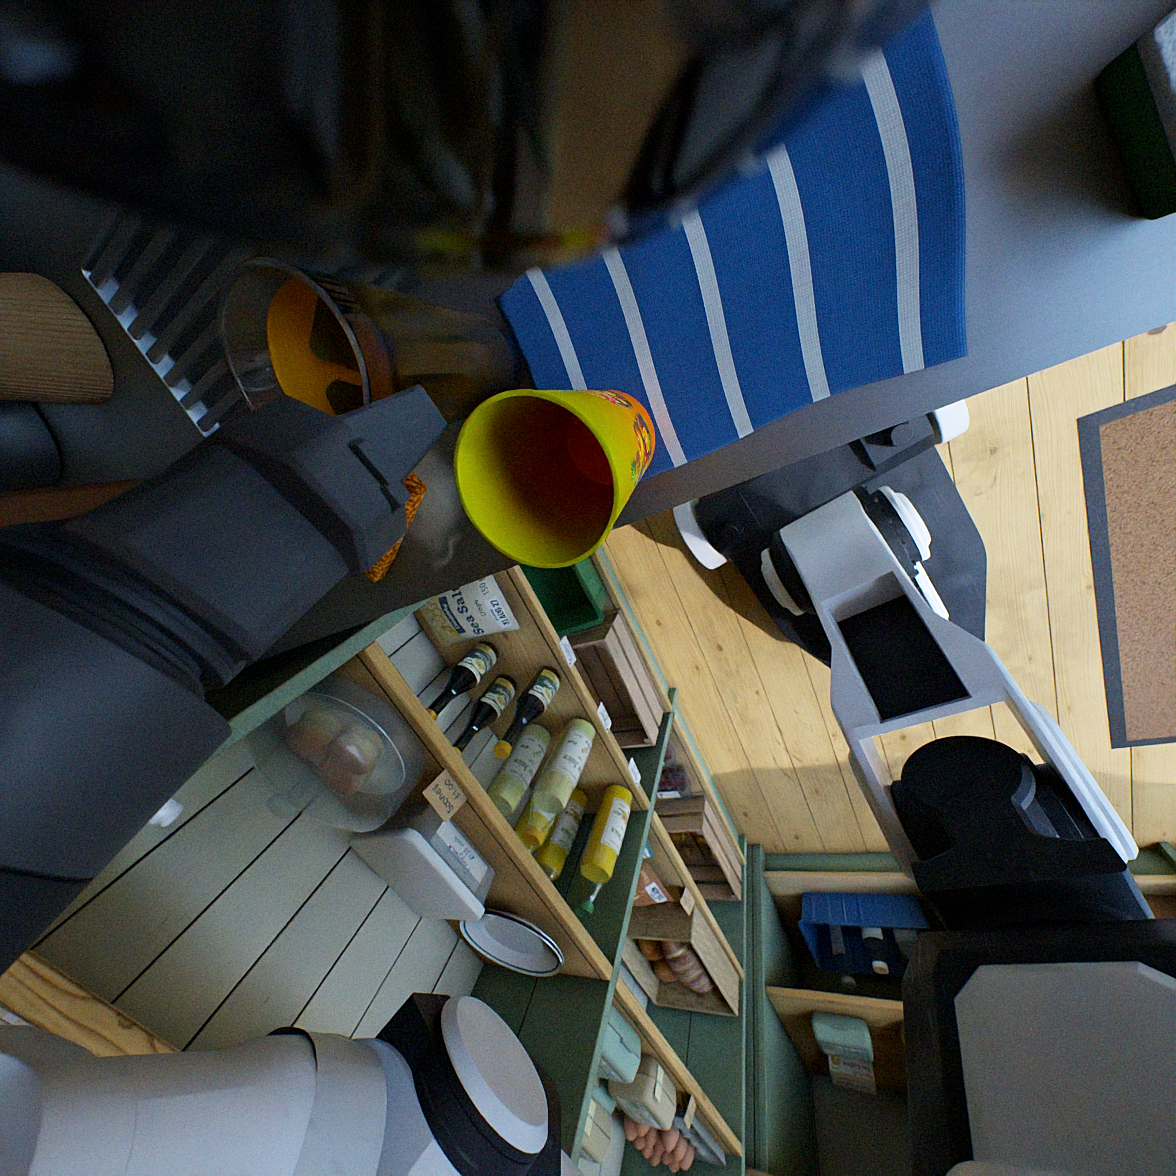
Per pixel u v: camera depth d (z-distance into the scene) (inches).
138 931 20.86
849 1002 50.13
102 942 19.86
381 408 6.65
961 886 13.38
